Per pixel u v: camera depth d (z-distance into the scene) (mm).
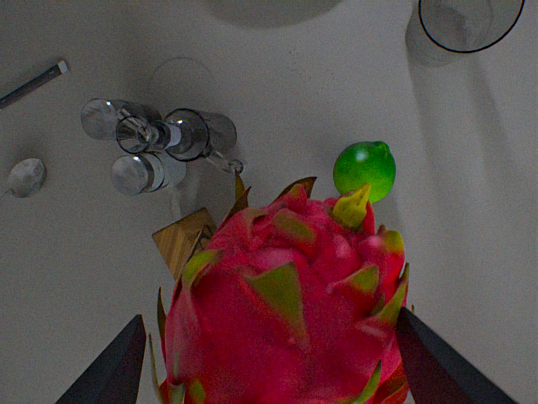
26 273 467
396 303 102
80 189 432
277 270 97
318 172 376
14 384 500
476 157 345
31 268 464
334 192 376
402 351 107
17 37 417
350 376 103
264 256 105
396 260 111
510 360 369
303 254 106
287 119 373
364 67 352
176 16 378
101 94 408
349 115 361
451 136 347
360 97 357
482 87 335
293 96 369
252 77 373
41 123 428
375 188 317
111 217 430
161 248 340
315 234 105
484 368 375
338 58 355
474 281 363
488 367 374
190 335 111
